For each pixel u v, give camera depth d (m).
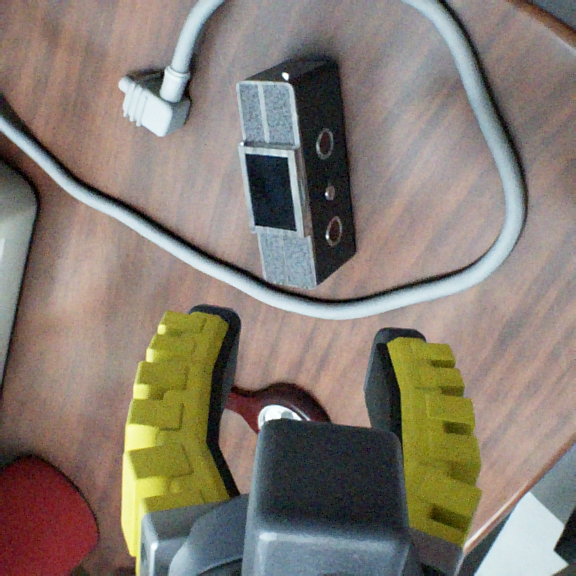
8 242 0.452
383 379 0.222
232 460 0.466
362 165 0.343
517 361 0.345
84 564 0.607
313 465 0.136
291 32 0.334
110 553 0.580
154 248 0.426
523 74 0.293
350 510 0.128
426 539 0.170
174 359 0.213
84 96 0.407
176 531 0.164
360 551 0.126
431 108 0.317
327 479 0.133
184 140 0.386
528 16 0.284
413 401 0.211
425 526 0.175
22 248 0.468
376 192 0.345
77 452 0.545
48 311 0.496
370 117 0.332
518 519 1.339
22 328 0.518
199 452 0.186
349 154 0.344
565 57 0.283
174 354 0.215
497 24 0.290
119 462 0.525
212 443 0.192
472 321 0.348
